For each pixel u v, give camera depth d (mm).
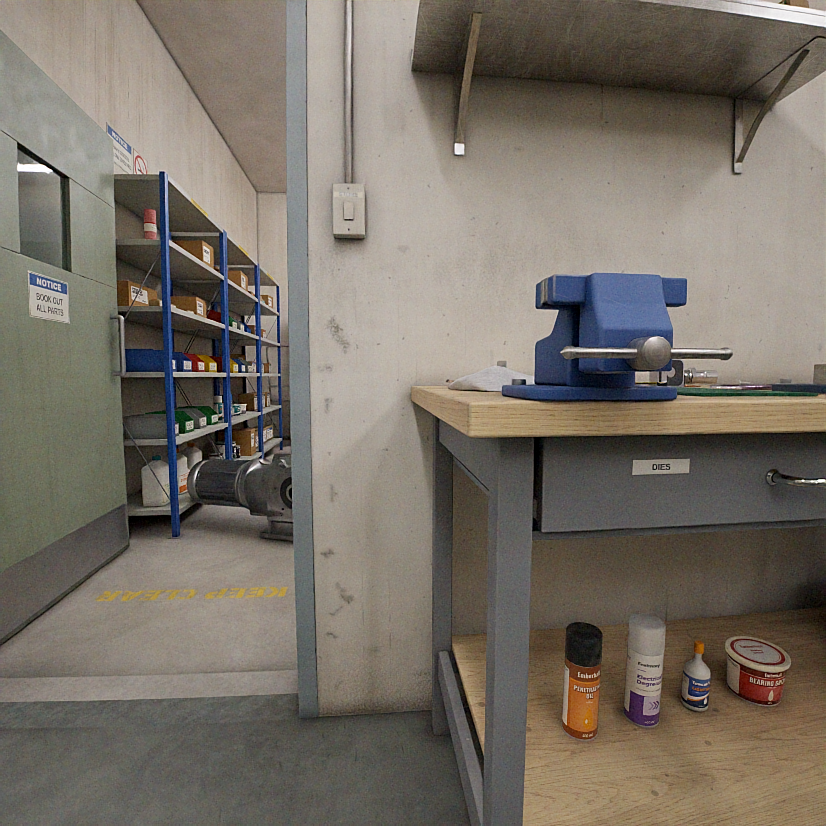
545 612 1253
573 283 450
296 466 1154
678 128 1184
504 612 556
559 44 1007
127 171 2875
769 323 1251
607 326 426
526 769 760
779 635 1142
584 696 812
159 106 3305
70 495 1907
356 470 1174
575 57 1050
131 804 938
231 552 2369
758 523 593
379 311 1149
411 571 1208
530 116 1146
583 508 553
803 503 582
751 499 574
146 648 1512
